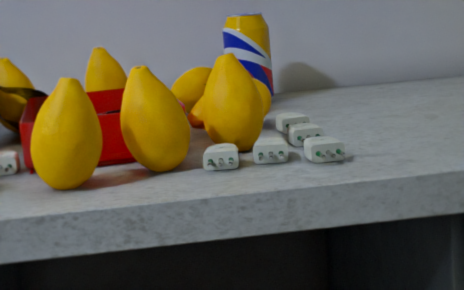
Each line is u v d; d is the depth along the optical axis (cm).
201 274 140.5
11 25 130.8
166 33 133.3
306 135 90.0
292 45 135.5
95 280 138.9
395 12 136.3
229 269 140.8
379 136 92.1
